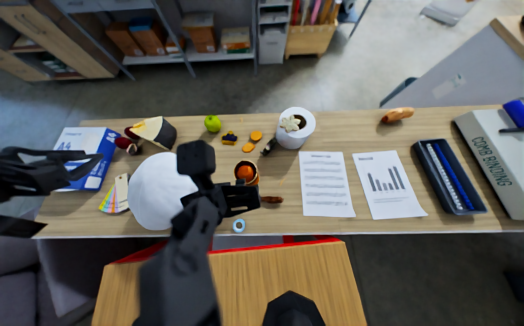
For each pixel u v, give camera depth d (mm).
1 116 1824
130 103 1819
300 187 500
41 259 613
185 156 151
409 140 544
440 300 1068
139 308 87
